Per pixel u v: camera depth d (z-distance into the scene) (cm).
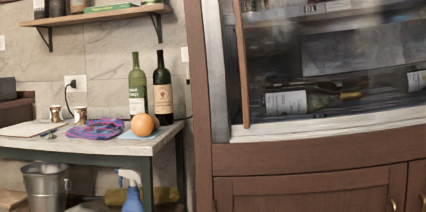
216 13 89.7
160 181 151.5
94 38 175.1
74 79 174.7
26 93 186.7
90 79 173.4
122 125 133.5
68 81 177.5
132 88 143.0
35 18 178.5
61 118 164.0
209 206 83.0
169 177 150.0
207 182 84.3
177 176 144.1
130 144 110.6
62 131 140.8
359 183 67.1
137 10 149.3
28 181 140.5
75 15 161.9
